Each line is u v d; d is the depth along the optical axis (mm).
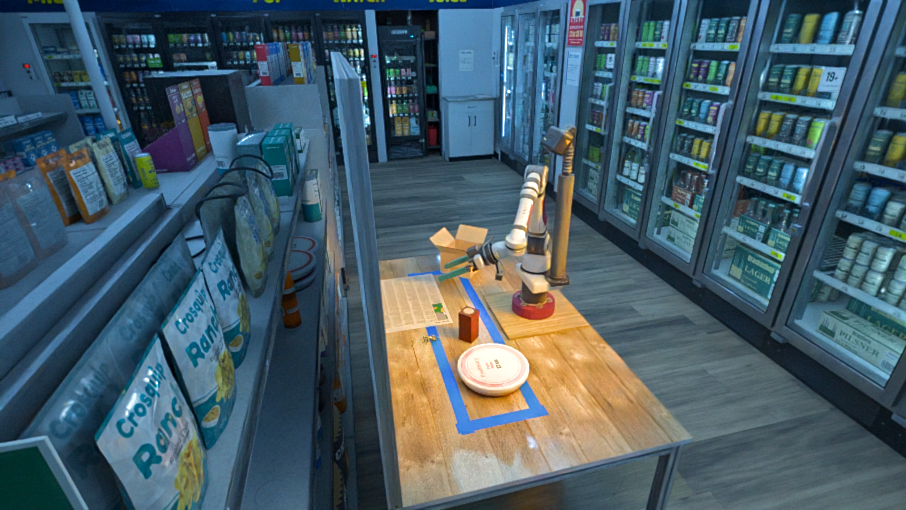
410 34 6247
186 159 1950
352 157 708
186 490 494
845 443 2072
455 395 1410
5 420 653
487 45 6496
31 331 794
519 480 1143
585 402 1374
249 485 916
